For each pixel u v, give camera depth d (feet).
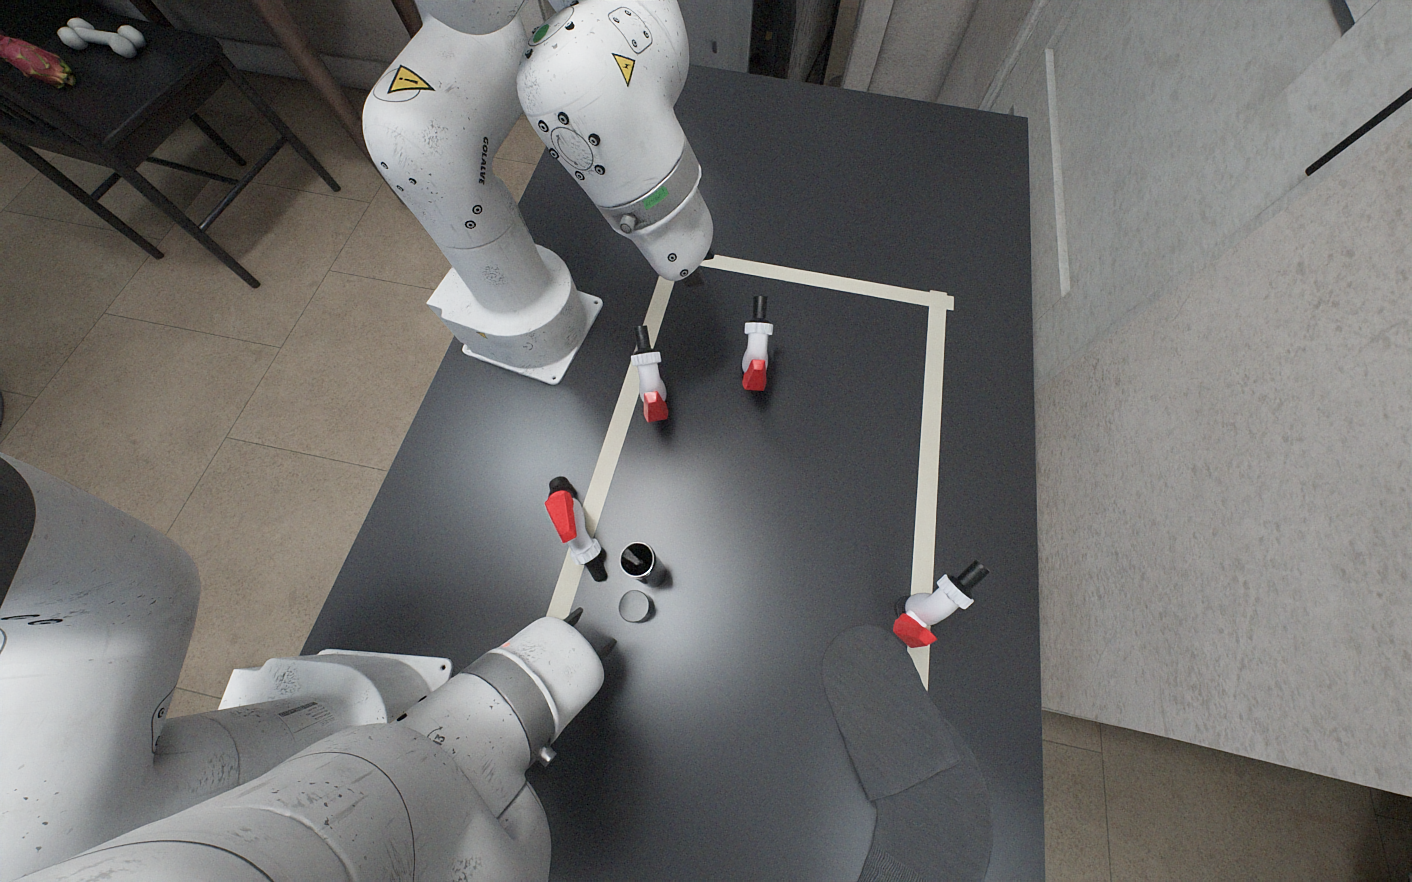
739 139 2.330
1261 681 1.069
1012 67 3.296
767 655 1.513
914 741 1.394
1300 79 1.317
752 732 1.437
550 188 2.200
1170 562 1.343
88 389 4.578
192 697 3.670
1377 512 0.932
